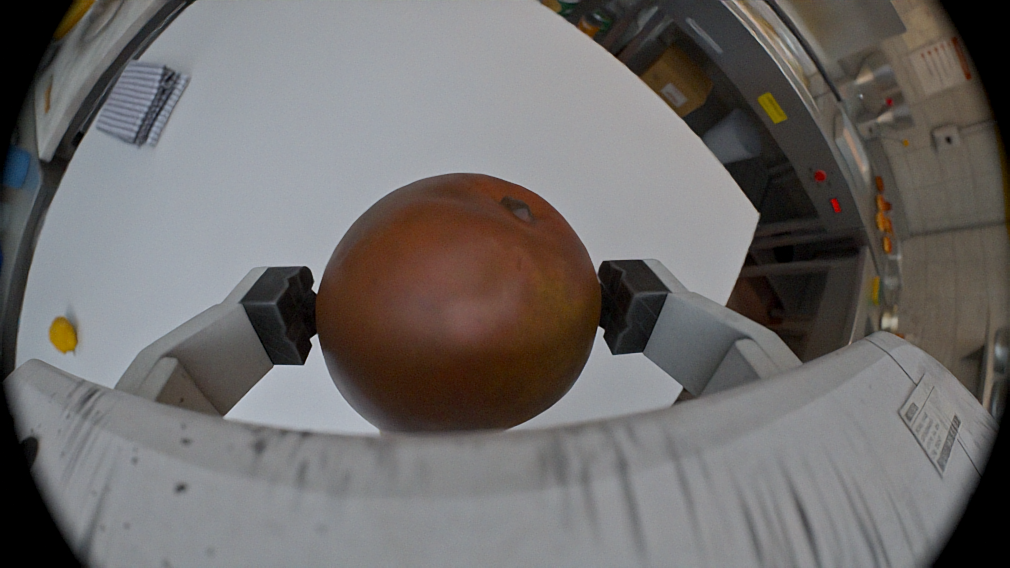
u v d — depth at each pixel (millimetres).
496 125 423
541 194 433
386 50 391
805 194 1452
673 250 481
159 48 276
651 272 67
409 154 395
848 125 714
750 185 1450
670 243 480
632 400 452
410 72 398
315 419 349
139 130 247
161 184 298
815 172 808
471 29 423
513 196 67
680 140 502
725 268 510
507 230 51
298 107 359
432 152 402
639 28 1360
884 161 821
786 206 1565
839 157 703
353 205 376
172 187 305
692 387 60
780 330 1524
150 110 251
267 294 51
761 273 1338
